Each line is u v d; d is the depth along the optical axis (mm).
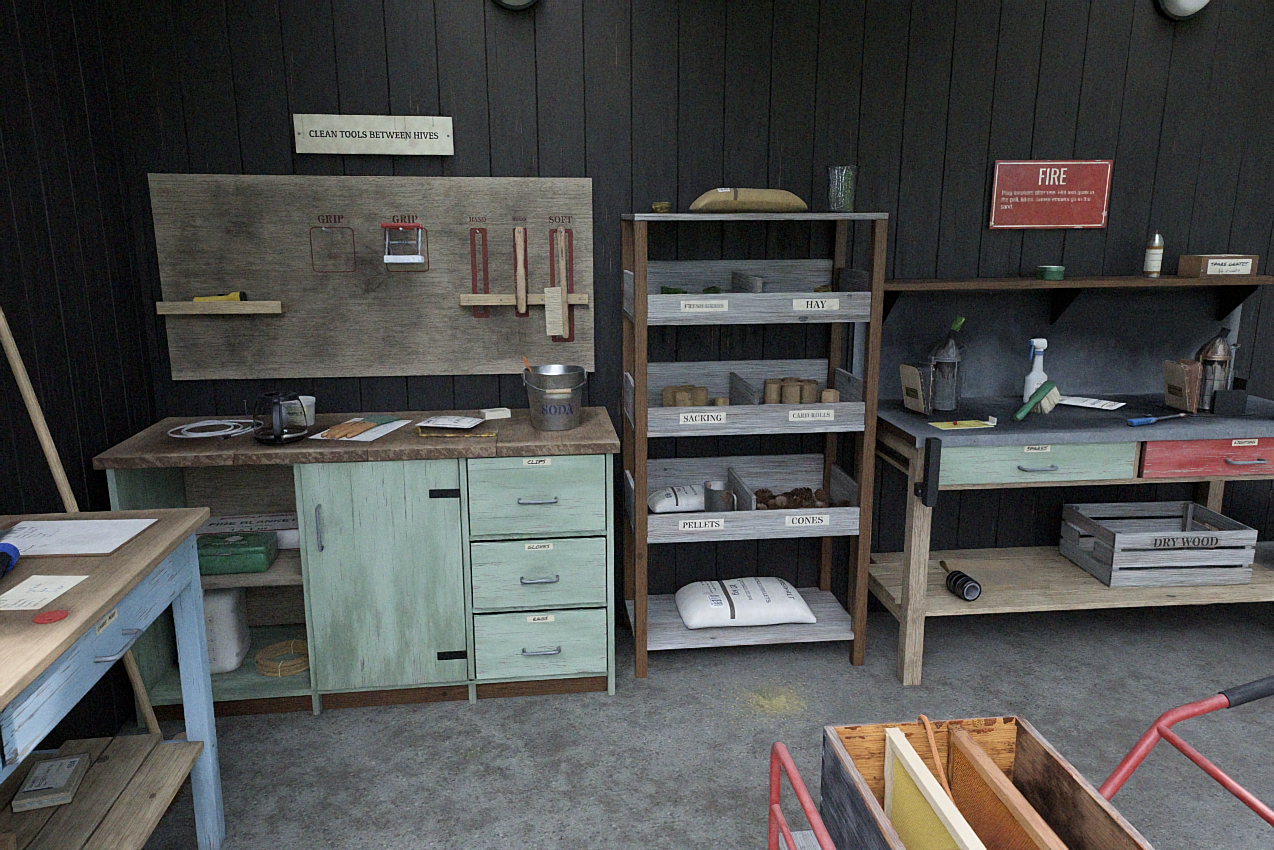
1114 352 3534
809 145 3242
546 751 2715
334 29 2986
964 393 3499
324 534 2780
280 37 2974
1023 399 3403
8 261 2322
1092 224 3409
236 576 2861
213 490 3226
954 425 3018
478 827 2385
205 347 3123
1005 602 3121
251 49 2971
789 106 3205
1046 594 3188
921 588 3022
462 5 3014
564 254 3163
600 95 3124
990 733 1868
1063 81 3301
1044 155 3350
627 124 3155
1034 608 3098
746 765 2646
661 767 2636
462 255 3156
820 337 3397
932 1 3188
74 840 1899
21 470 2349
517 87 3087
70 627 1563
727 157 3218
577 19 3065
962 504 3610
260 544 2892
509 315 3219
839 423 3029
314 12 2969
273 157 3046
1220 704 1925
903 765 1757
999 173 3327
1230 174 3448
